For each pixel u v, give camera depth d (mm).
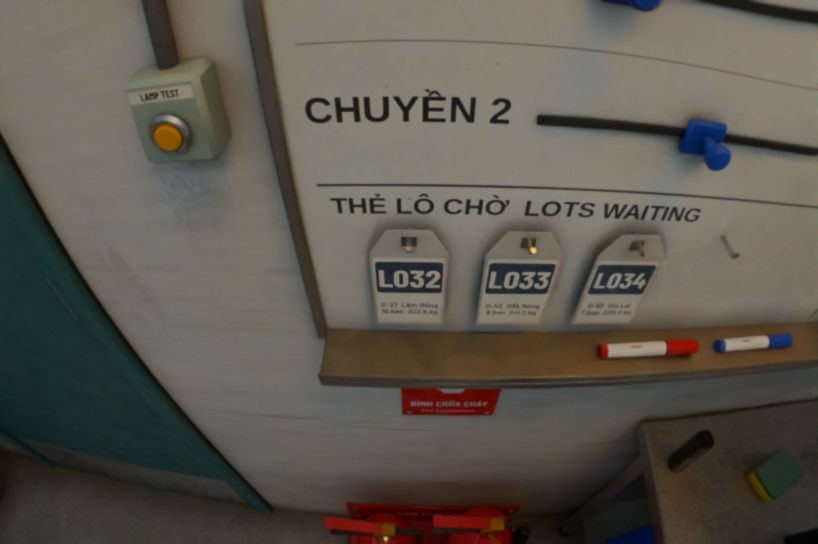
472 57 319
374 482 1057
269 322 587
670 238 439
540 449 882
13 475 1309
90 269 526
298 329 596
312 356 642
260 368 675
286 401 751
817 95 304
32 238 458
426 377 508
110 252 501
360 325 559
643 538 1006
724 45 288
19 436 1160
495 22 299
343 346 550
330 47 316
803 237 426
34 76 329
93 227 471
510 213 426
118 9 295
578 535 1250
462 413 754
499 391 696
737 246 442
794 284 485
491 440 845
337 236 454
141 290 552
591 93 334
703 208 408
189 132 335
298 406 762
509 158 382
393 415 771
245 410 789
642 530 1023
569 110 346
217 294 550
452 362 534
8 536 1166
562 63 318
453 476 1007
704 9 271
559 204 416
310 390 717
